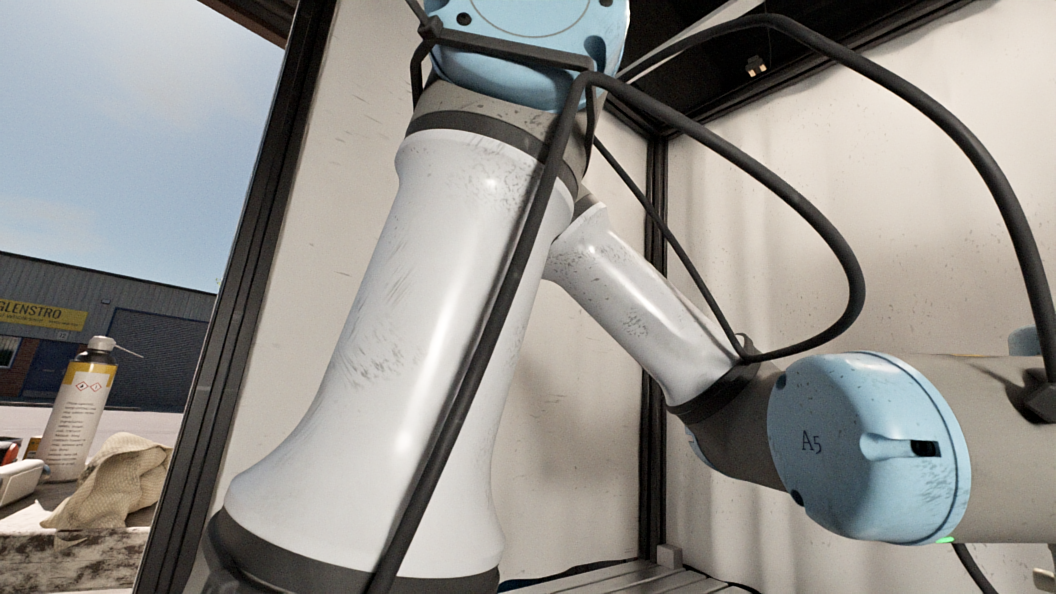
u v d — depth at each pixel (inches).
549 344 35.11
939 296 29.15
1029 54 28.26
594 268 9.97
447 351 5.30
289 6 63.54
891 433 5.08
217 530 4.73
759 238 38.80
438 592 4.53
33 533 19.10
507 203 5.92
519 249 4.41
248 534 4.38
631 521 38.45
